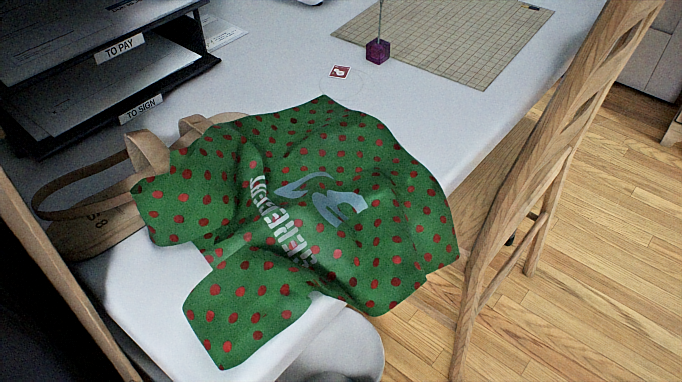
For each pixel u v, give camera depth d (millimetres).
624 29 555
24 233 396
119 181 547
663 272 1358
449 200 933
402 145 585
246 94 655
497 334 1235
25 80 507
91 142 591
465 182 965
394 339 1228
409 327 1250
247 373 399
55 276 433
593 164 1651
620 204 1529
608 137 1745
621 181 1597
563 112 586
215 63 681
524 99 651
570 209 1516
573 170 1632
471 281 879
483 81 670
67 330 1051
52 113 598
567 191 1567
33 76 511
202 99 648
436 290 1323
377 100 645
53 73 517
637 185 1584
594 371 1169
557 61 710
